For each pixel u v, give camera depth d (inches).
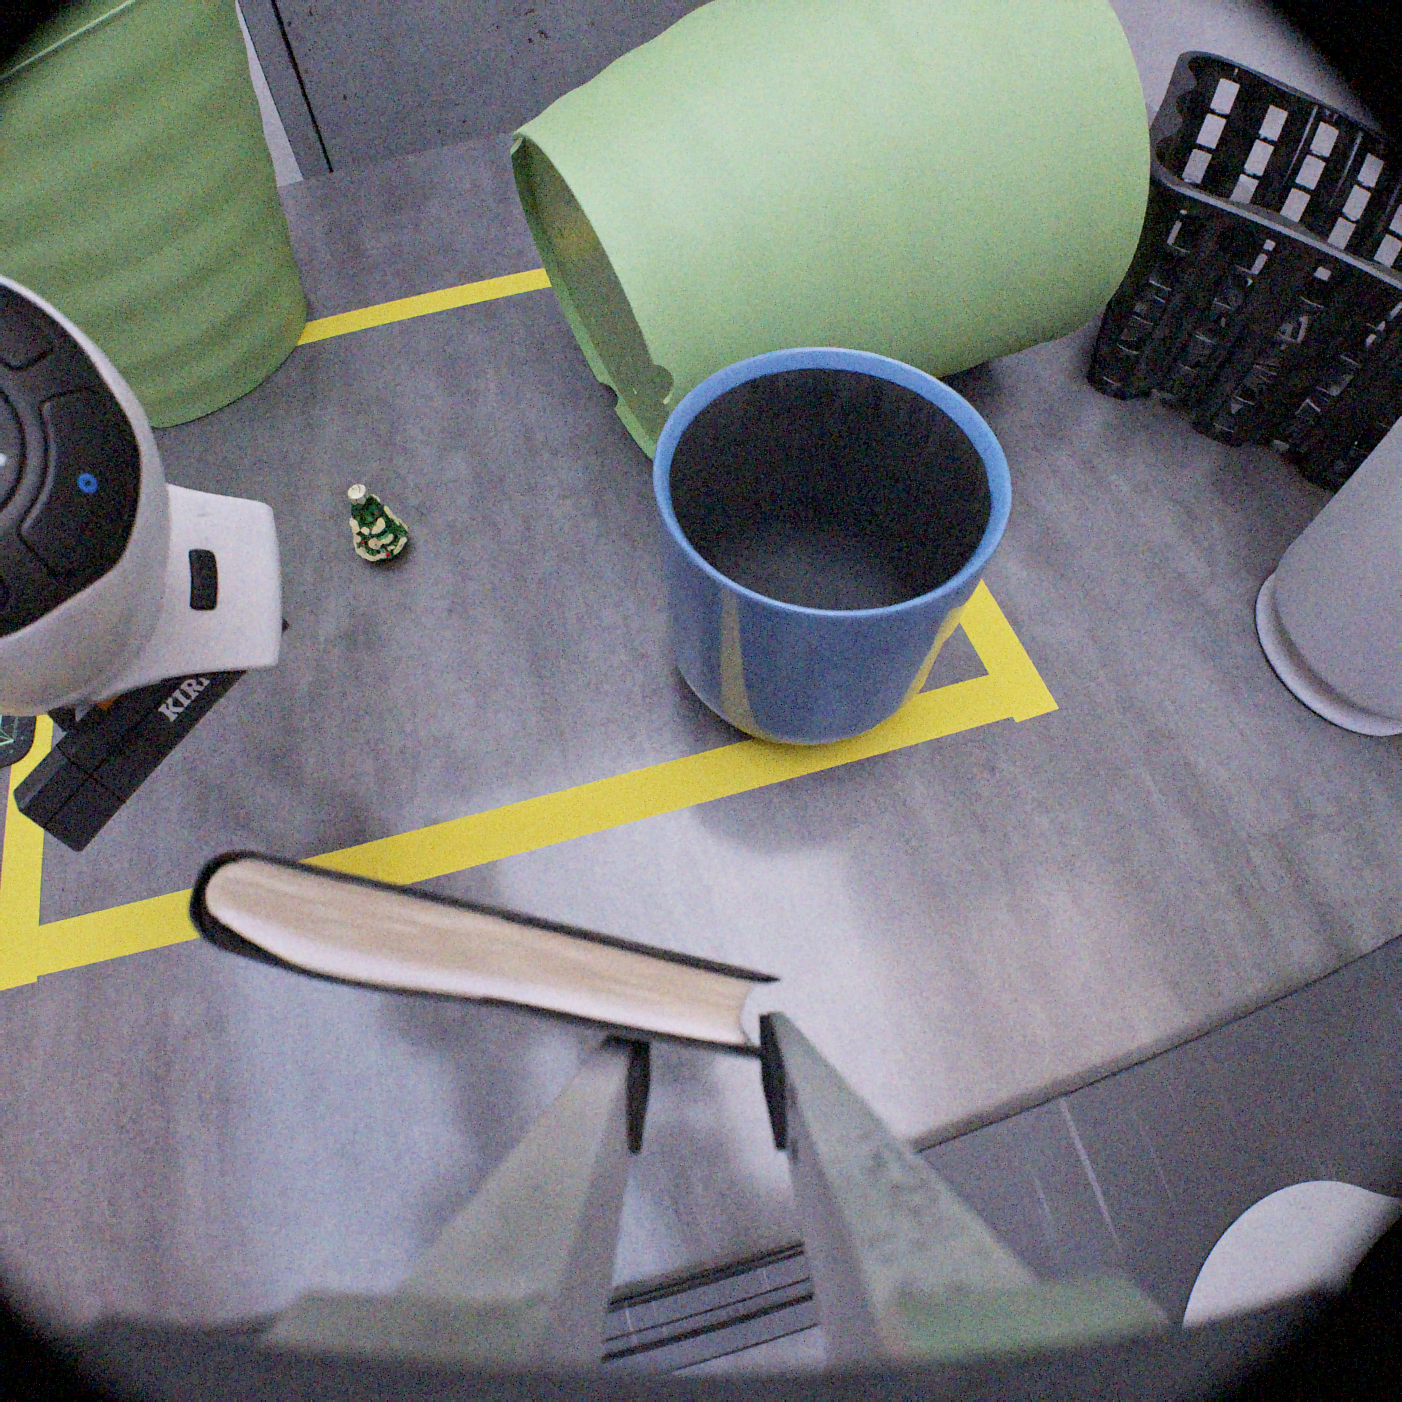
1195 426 22.32
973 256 16.16
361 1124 14.57
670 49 15.24
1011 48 14.16
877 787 17.49
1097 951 15.58
